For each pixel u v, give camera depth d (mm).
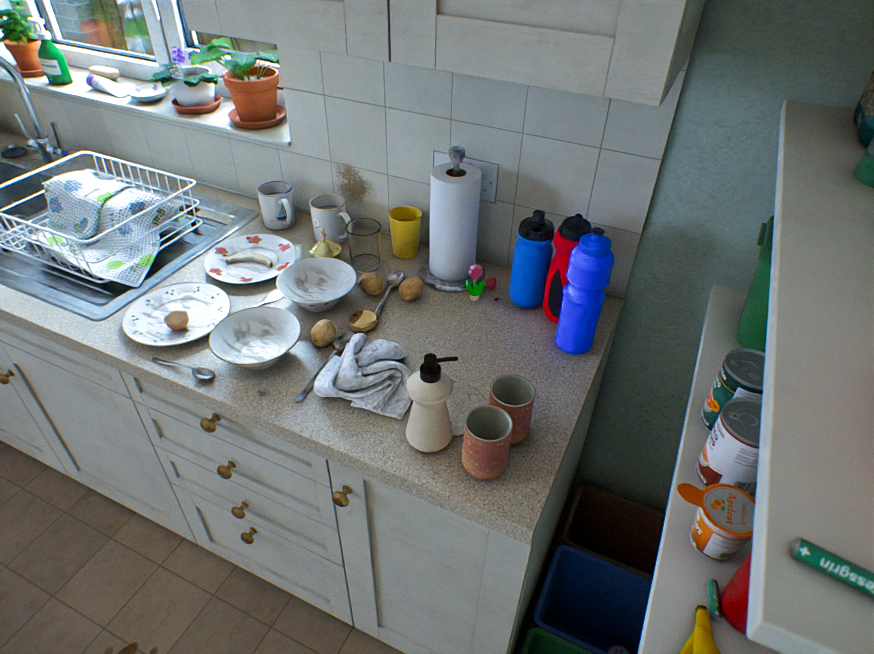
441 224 1179
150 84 1625
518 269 1150
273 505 1240
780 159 726
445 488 869
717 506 648
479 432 899
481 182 1234
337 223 1349
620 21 685
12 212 1790
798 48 878
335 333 1102
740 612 594
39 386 1460
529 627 1605
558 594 1536
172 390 1049
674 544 686
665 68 693
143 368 1051
